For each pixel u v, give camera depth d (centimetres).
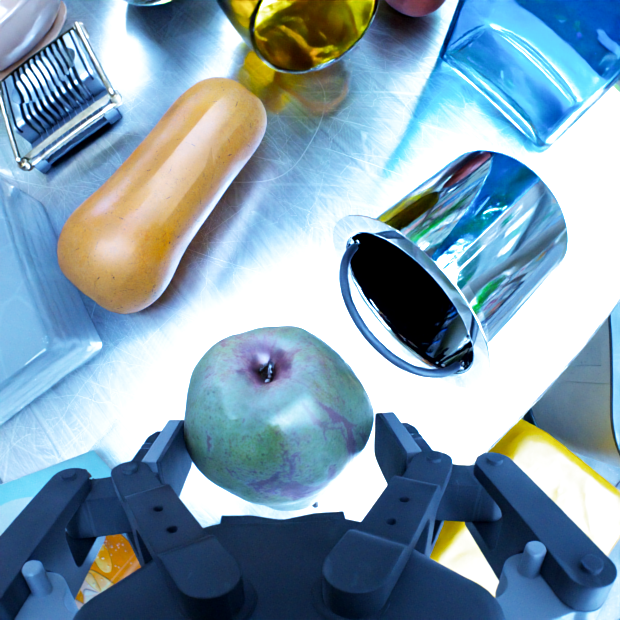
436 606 5.6
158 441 12.5
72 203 20.6
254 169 20.3
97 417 19.1
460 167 13.7
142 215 15.0
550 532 6.8
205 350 19.3
